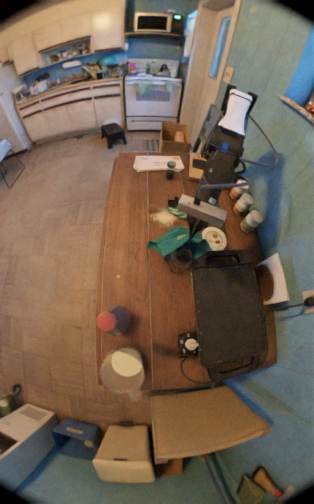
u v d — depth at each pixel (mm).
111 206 609
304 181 339
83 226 1411
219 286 468
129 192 641
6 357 880
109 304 474
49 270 1233
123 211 603
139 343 436
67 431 583
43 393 821
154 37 883
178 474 389
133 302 482
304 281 370
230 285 471
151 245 552
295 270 412
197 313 426
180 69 1382
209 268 487
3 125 1228
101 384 396
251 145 568
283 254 472
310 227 345
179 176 696
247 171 643
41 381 865
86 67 1243
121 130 1743
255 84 379
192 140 1932
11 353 908
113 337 437
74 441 627
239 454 359
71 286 1201
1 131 1301
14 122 1326
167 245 509
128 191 642
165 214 608
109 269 516
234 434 241
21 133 1579
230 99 269
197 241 499
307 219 354
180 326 462
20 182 1628
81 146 1916
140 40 931
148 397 919
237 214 632
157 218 598
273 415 325
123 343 433
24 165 1772
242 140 265
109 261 526
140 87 1335
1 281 1141
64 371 936
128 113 1755
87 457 480
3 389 731
